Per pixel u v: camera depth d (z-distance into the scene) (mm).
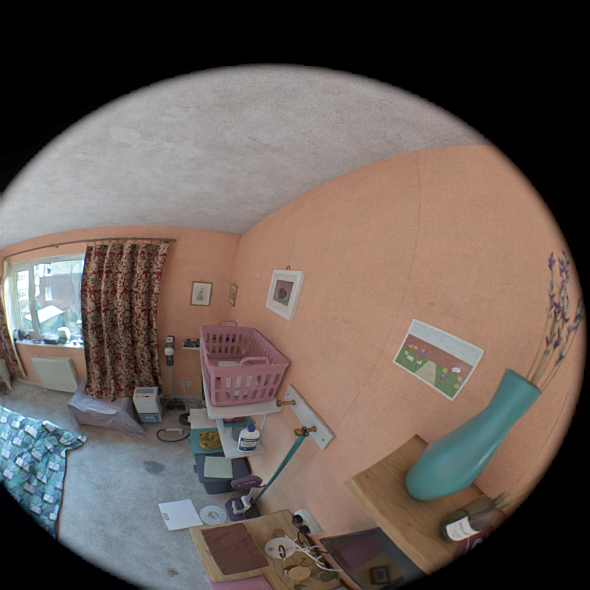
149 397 1563
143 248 1235
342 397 428
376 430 318
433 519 58
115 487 762
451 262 189
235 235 1640
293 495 558
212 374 560
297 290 624
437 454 110
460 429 108
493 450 55
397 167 203
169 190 586
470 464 67
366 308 377
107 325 1371
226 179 515
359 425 363
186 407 2140
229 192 653
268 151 306
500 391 76
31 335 1090
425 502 92
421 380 249
